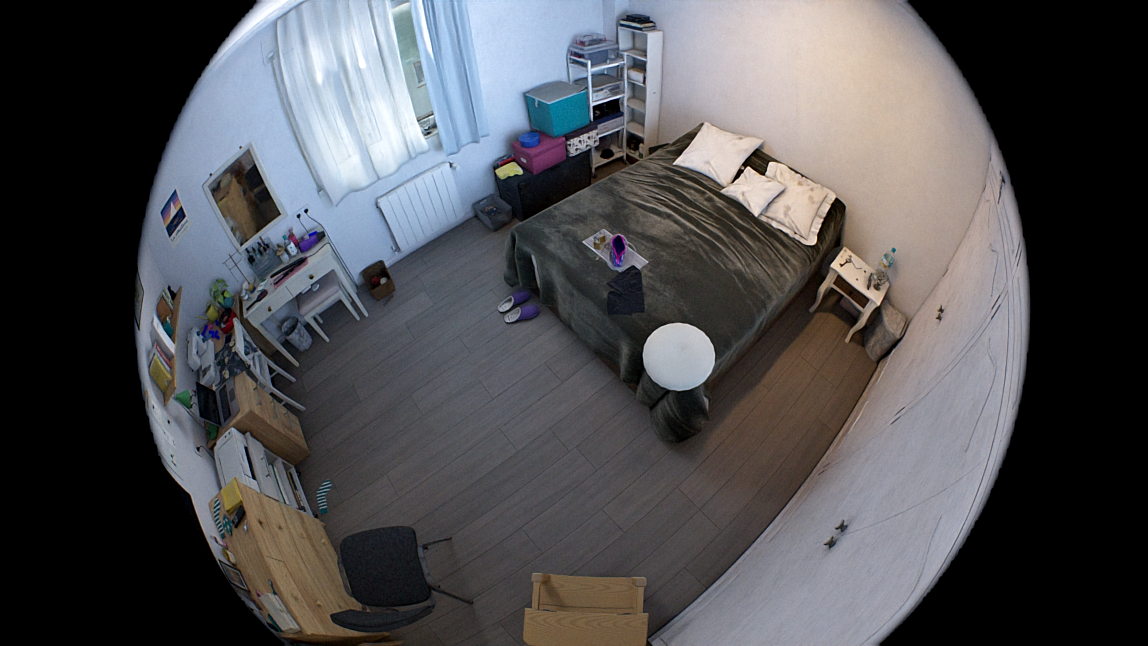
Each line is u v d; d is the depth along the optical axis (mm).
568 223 2568
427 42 2046
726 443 2245
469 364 2669
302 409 2431
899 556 480
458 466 2238
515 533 1989
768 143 2746
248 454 1572
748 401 2398
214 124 1372
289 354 2584
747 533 1894
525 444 2319
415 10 1840
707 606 1450
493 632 1609
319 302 2548
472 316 2912
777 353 2591
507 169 3199
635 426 2358
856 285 2275
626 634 1249
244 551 976
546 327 2824
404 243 3130
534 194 3322
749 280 2217
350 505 2045
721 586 1602
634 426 2358
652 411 2232
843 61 1773
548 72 3085
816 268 2652
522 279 2790
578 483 2163
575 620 1304
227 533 1001
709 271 2271
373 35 1819
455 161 3106
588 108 3347
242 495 1184
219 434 1529
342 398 2521
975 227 1255
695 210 2603
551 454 2276
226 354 1871
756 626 831
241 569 885
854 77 1785
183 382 1481
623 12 2876
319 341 2833
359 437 2342
